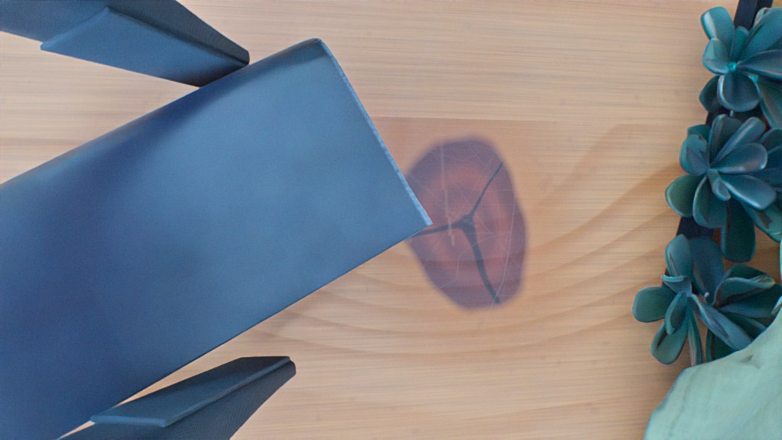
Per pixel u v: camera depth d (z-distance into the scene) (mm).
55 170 91
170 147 93
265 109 96
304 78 98
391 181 98
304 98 98
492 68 135
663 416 116
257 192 94
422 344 124
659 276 135
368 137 99
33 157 116
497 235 130
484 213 130
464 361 125
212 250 92
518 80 136
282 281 93
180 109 96
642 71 142
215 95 97
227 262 92
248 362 106
